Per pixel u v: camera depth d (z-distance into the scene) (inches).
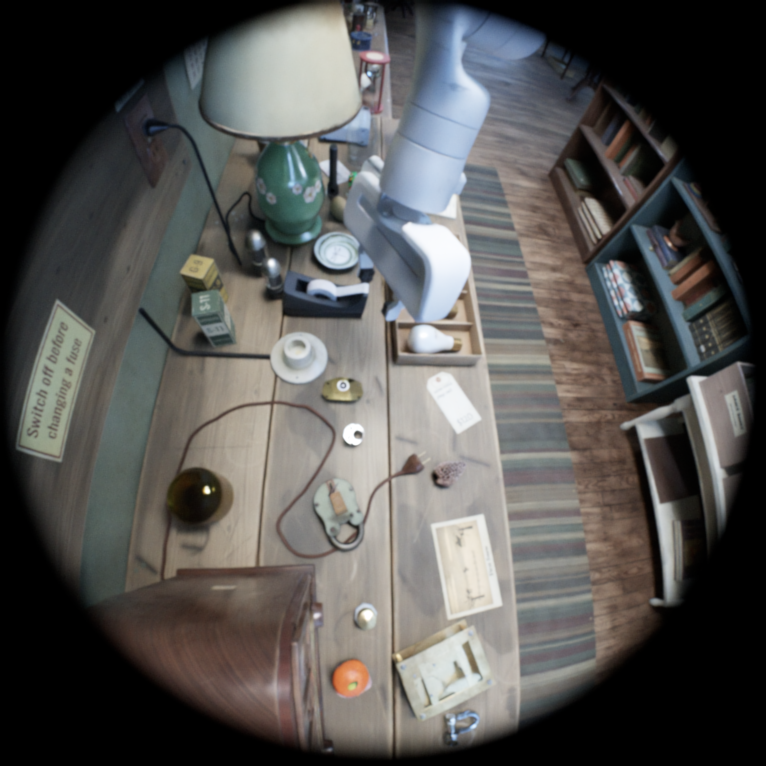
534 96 116.33
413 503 20.53
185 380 21.67
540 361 66.21
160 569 17.21
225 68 13.80
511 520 53.39
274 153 20.73
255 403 21.49
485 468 21.95
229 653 8.32
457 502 20.87
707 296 49.43
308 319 24.64
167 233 21.13
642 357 63.24
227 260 25.82
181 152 19.97
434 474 20.96
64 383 11.89
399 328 25.03
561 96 121.70
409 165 10.89
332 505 19.12
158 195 18.01
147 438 20.06
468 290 26.01
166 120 17.30
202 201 26.23
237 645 8.59
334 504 19.03
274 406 21.79
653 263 59.56
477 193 84.30
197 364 22.21
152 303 20.06
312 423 21.66
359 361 23.84
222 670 7.86
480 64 122.40
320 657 16.62
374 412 22.50
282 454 20.67
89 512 14.28
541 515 54.27
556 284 75.46
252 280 25.36
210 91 15.18
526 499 55.05
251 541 18.54
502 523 20.68
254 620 9.74
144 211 16.79
